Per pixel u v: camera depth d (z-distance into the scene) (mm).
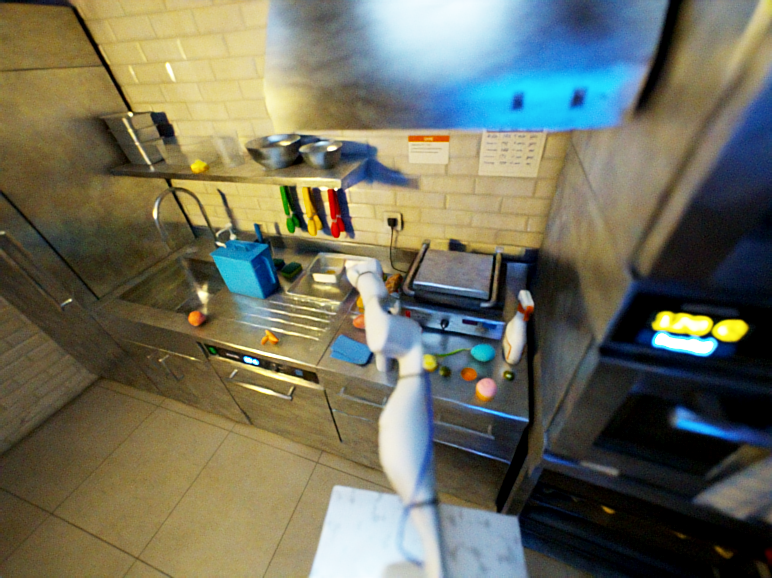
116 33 1384
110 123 1440
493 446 1066
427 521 471
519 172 1177
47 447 1952
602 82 496
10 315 1865
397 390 616
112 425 2022
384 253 1604
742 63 326
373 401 1151
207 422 1976
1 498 1754
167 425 1984
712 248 385
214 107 1438
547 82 517
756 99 302
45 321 1822
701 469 643
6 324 1857
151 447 1882
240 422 1956
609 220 577
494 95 550
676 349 494
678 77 430
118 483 1743
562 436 701
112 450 1892
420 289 1163
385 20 585
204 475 1729
